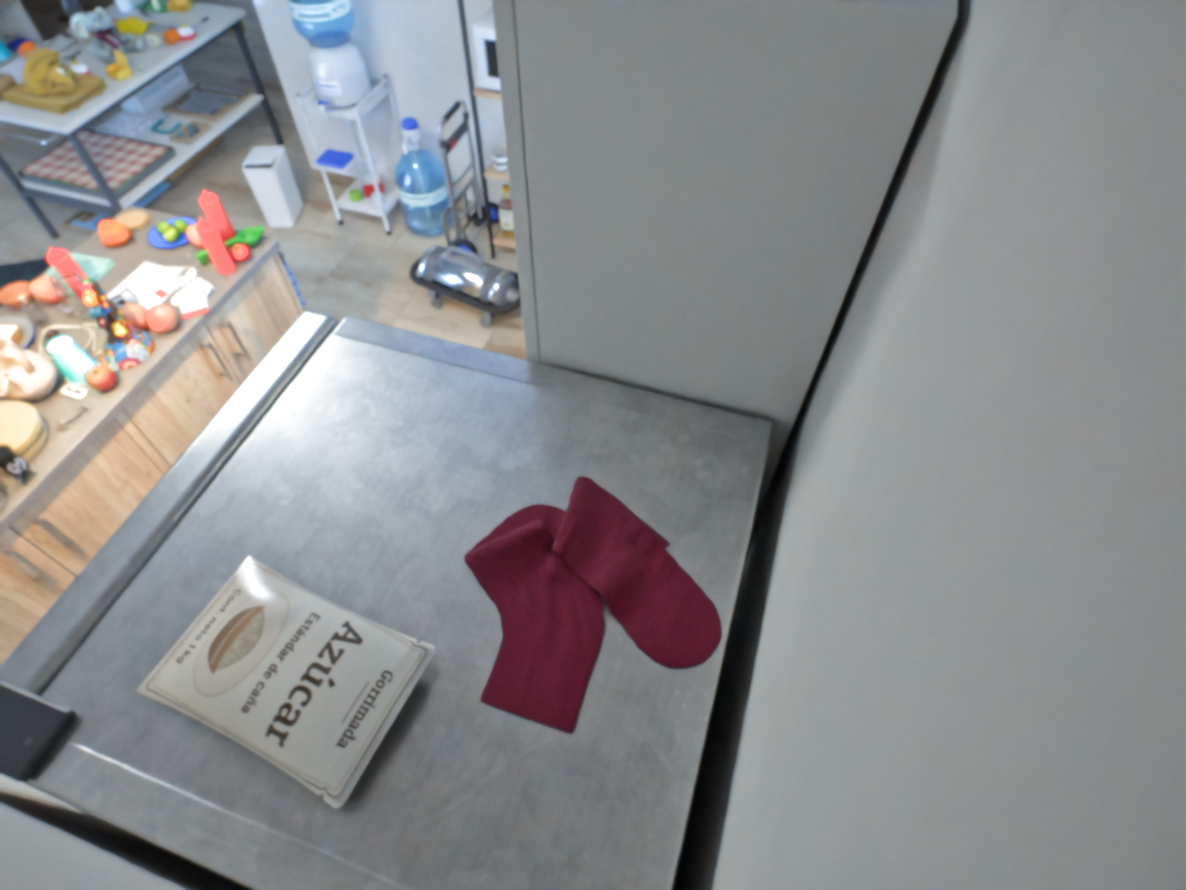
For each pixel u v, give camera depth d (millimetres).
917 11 446
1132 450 142
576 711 581
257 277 2219
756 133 541
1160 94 171
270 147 3616
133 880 466
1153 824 109
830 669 344
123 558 681
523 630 624
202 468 747
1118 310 163
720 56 506
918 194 456
